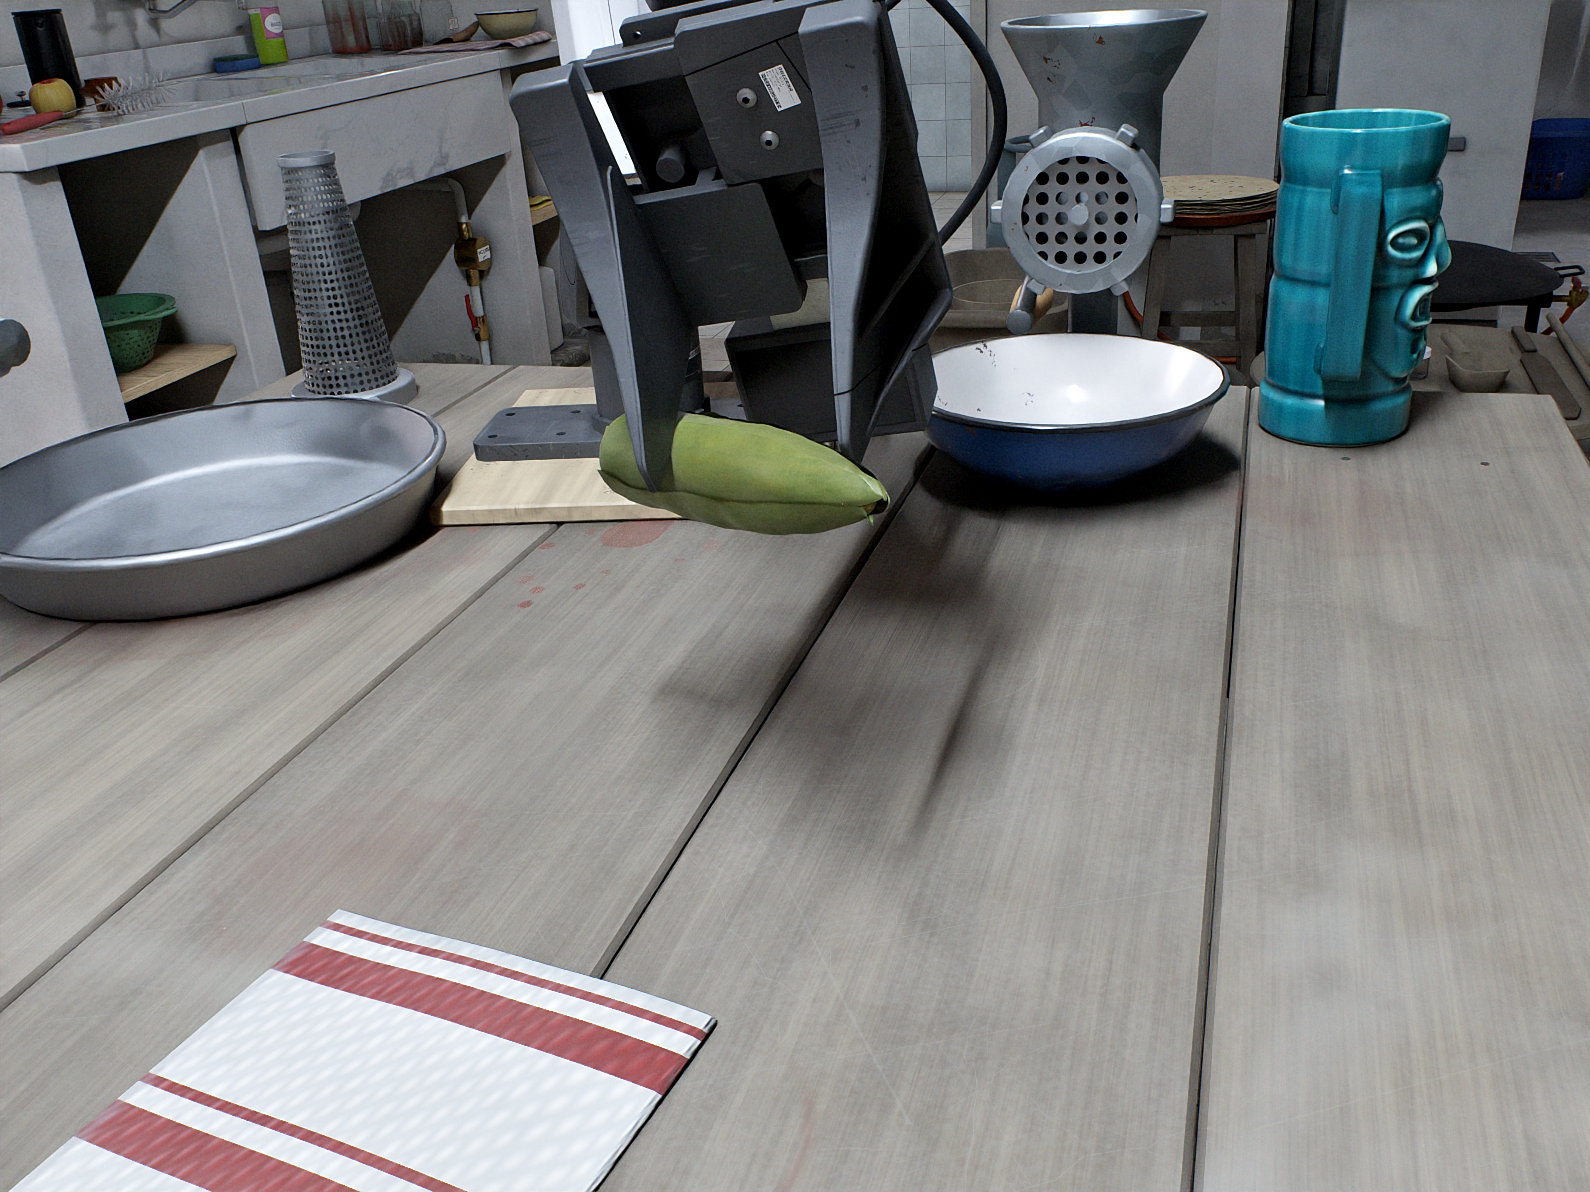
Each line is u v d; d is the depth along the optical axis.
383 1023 0.392
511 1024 0.388
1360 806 0.461
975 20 3.476
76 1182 0.349
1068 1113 0.351
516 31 3.651
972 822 0.467
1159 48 0.747
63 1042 0.398
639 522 0.727
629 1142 0.350
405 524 0.715
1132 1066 0.364
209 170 2.487
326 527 0.657
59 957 0.435
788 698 0.550
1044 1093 0.358
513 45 3.437
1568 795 0.459
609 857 0.462
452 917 0.438
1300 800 0.466
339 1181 0.342
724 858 0.457
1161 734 0.509
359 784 0.513
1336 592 0.604
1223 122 3.419
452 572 0.683
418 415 0.798
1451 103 3.318
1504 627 0.566
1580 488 0.690
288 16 3.526
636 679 0.572
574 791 0.499
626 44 0.412
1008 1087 0.360
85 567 0.624
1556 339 2.778
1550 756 0.481
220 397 2.691
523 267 3.578
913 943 0.413
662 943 0.420
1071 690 0.542
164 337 2.668
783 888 0.441
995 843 0.455
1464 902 0.414
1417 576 0.613
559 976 0.404
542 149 0.410
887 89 0.391
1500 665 0.539
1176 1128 0.345
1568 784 0.465
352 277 0.909
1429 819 0.452
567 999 0.395
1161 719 0.518
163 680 0.598
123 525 0.768
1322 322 0.735
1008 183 0.754
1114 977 0.395
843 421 0.397
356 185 2.851
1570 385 2.521
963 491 0.738
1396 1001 0.379
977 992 0.393
